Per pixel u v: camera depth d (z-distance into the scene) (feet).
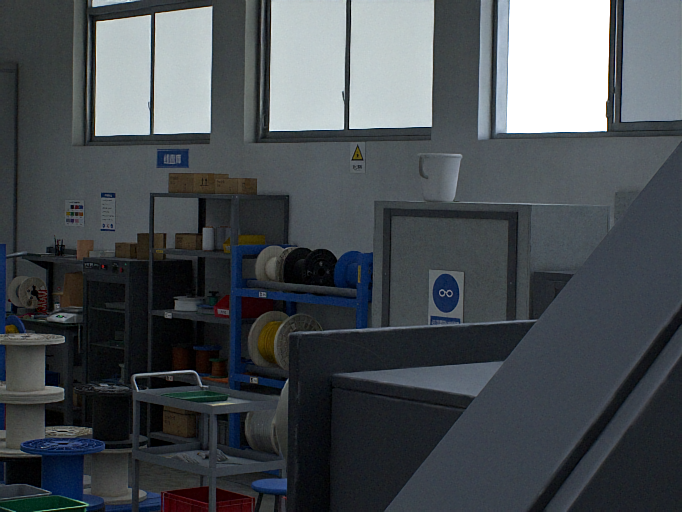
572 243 20.790
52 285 44.022
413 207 21.930
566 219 20.699
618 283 1.523
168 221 39.787
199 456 27.765
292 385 3.819
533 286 20.271
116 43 42.461
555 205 20.559
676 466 1.415
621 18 29.354
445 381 3.749
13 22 45.514
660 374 1.407
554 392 1.440
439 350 4.087
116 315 39.903
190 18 39.706
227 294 37.967
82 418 39.437
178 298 37.510
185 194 36.626
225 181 36.247
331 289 32.917
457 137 32.052
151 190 40.338
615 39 29.644
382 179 33.764
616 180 28.983
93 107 43.302
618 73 29.425
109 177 41.809
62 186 43.604
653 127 28.832
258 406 26.382
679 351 1.418
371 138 34.555
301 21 36.588
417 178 32.950
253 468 26.371
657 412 1.395
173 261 38.529
